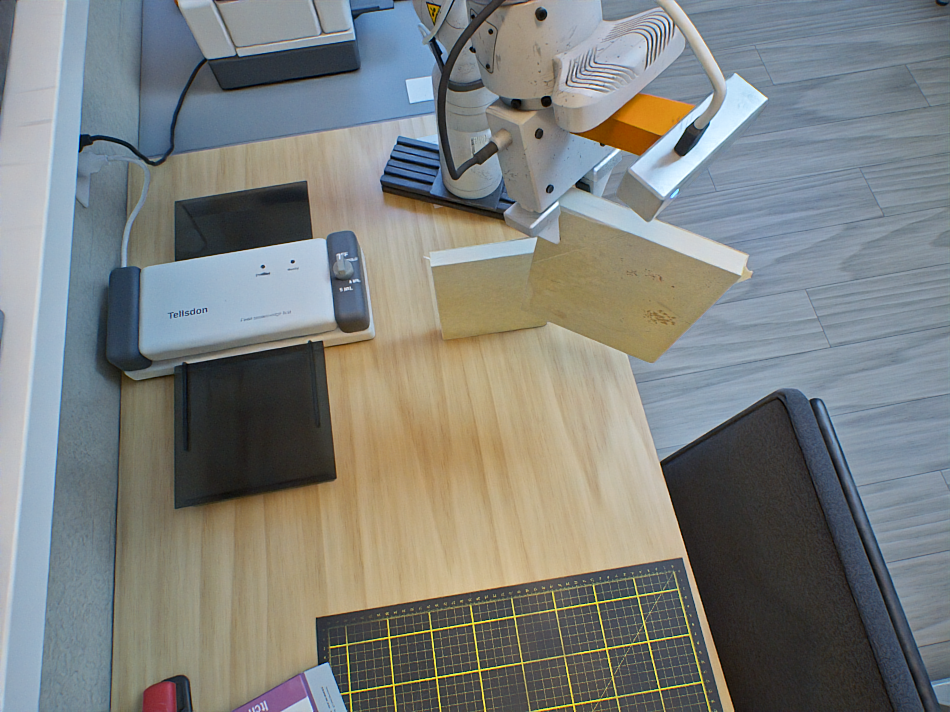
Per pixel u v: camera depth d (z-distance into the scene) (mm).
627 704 693
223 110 1068
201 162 990
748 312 1688
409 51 1114
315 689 631
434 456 805
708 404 1591
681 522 951
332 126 1052
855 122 1928
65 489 696
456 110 749
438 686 703
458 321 816
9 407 230
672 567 747
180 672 714
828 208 1810
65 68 299
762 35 2072
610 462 799
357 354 861
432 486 790
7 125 281
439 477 795
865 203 1815
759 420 714
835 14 2103
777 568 703
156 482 798
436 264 674
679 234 444
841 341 1652
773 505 695
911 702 557
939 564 1438
